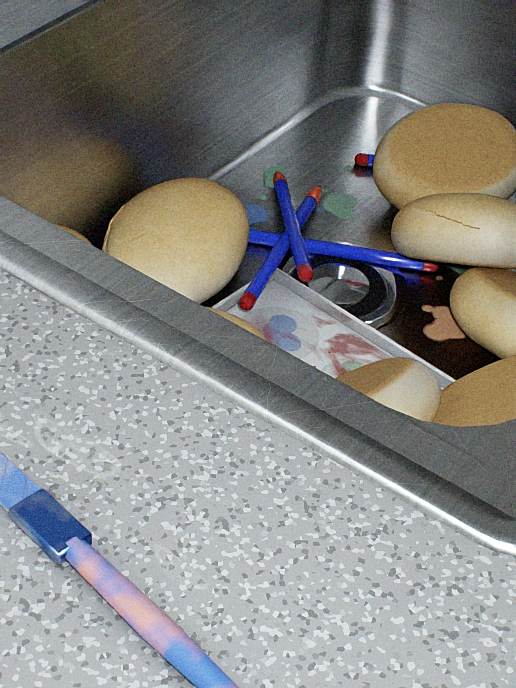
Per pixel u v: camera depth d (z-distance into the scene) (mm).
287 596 489
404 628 483
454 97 1027
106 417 548
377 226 935
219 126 946
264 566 498
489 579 501
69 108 806
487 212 822
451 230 823
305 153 993
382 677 467
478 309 801
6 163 779
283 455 539
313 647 474
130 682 459
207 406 556
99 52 808
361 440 543
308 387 565
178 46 870
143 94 860
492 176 922
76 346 577
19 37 752
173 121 898
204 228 846
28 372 564
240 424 550
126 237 845
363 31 1031
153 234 840
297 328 846
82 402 553
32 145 792
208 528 510
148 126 878
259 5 927
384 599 491
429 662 473
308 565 500
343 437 543
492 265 826
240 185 958
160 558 498
